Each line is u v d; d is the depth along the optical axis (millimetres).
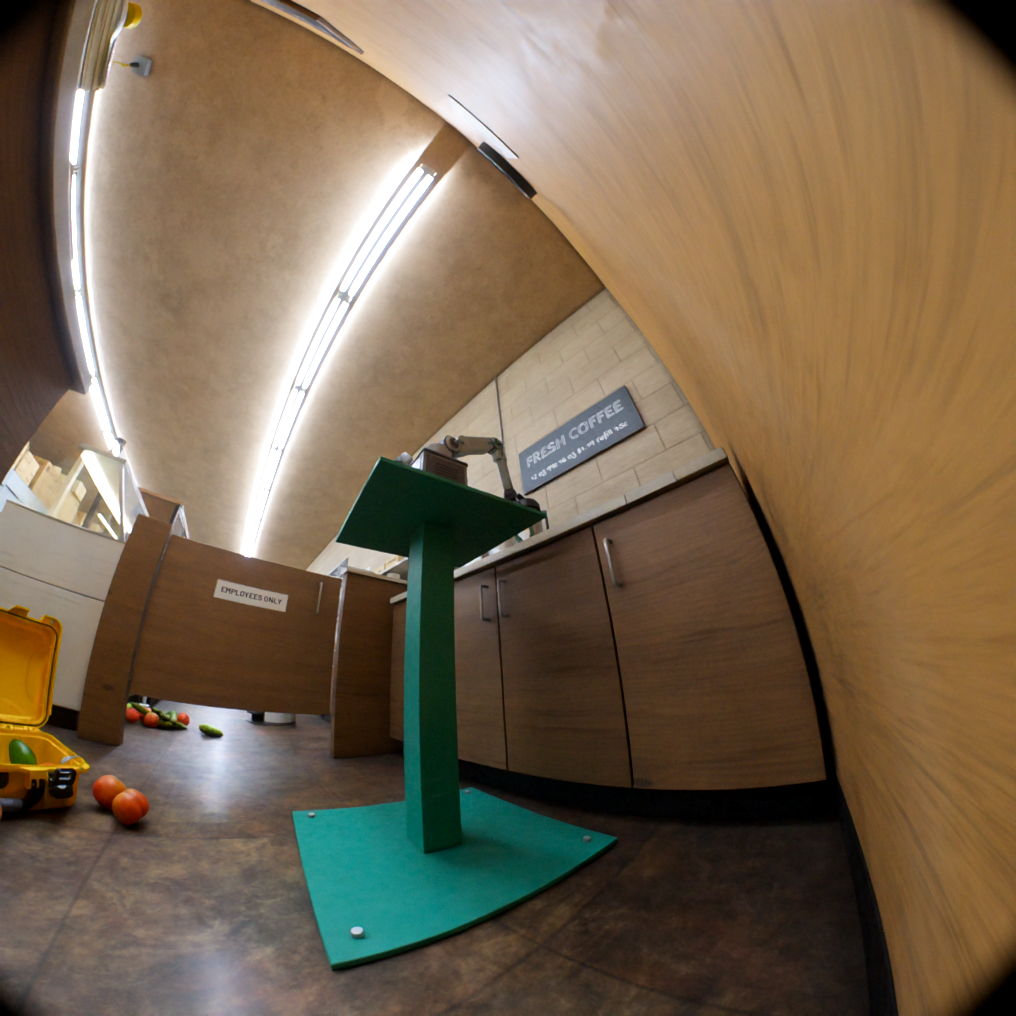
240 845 373
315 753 1225
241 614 1196
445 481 714
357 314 2319
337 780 904
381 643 1631
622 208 226
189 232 1329
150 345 2015
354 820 592
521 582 1064
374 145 1201
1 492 1374
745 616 541
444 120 1116
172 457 3499
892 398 59
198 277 1661
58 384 253
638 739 612
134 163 716
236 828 431
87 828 190
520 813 669
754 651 504
